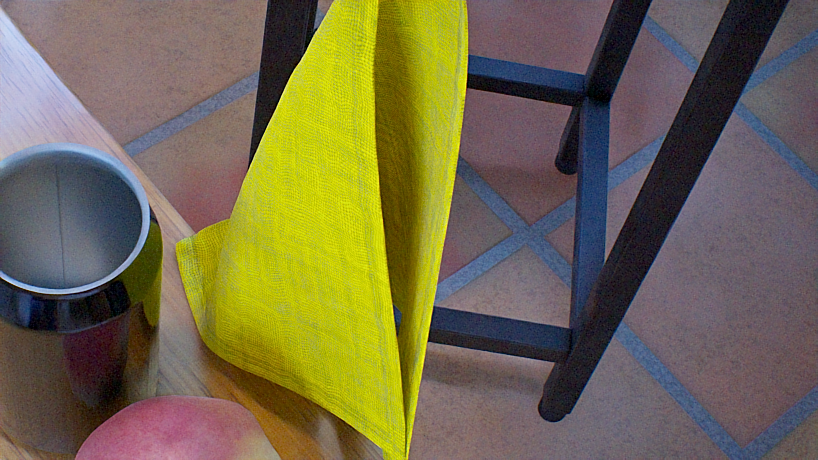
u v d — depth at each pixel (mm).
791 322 1500
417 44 448
